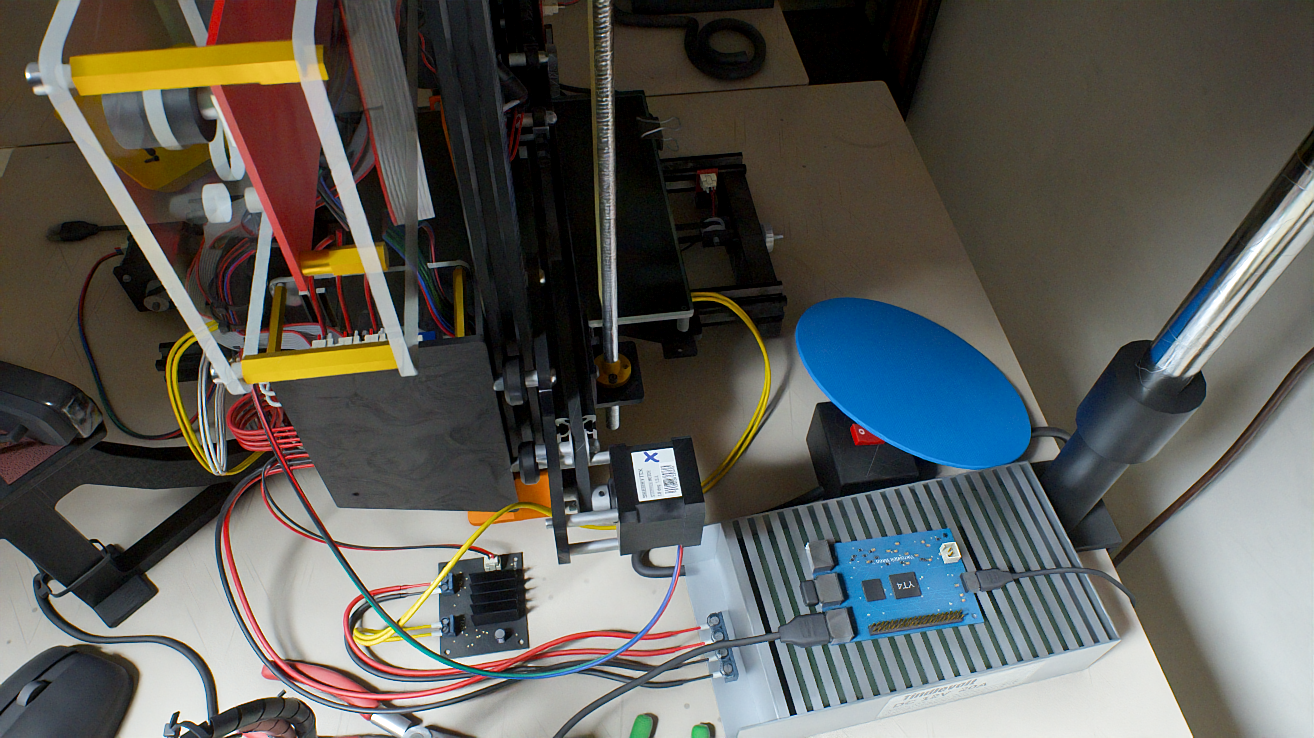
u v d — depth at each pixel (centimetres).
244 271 42.4
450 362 42.0
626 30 88.3
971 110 108.7
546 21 88.8
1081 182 88.3
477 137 34.7
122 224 71.5
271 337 41.5
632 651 52.5
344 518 57.4
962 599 50.0
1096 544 57.0
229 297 42.6
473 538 45.7
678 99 82.4
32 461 43.5
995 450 56.9
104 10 87.9
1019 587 52.9
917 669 49.9
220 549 50.7
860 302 66.2
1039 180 95.7
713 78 84.4
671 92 83.0
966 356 65.1
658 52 86.4
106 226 70.5
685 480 43.1
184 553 55.7
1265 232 37.1
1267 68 64.4
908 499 53.7
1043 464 60.3
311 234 20.1
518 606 54.3
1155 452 48.6
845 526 52.6
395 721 49.4
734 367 65.2
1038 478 59.6
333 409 43.5
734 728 50.5
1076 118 87.9
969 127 109.7
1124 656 53.7
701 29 86.7
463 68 32.2
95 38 85.3
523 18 63.0
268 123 17.7
